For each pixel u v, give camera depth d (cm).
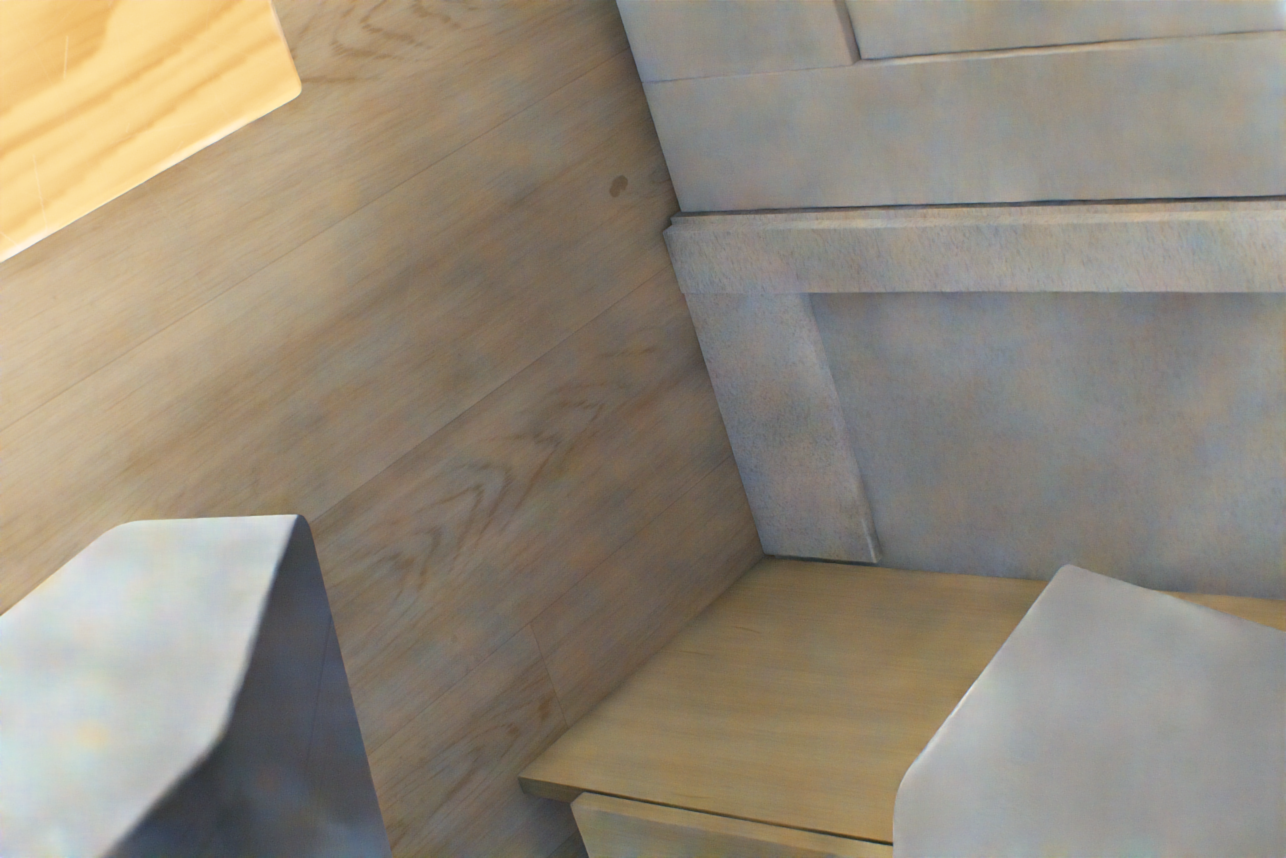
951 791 11.9
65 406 149.5
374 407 169.9
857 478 194.2
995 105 168.5
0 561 146.1
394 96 170.2
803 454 195.6
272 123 161.7
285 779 14.0
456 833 177.5
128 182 46.3
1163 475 175.3
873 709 175.5
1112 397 174.8
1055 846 11.6
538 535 183.2
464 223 176.1
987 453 185.1
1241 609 172.4
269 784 13.6
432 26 172.8
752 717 179.8
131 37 46.1
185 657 13.3
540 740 184.2
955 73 169.3
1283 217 156.4
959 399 184.2
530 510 182.5
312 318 165.1
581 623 187.3
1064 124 165.7
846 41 174.2
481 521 178.5
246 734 13.1
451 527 176.1
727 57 181.8
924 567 195.4
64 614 13.8
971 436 185.3
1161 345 169.7
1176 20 157.0
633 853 174.2
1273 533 171.5
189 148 47.4
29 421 147.4
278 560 14.2
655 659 193.0
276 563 14.2
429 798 175.2
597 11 186.3
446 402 175.3
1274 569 173.0
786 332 190.1
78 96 45.2
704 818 168.8
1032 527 185.9
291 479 164.2
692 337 196.4
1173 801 11.9
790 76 178.9
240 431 160.6
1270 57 152.8
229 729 12.8
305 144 164.0
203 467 158.3
